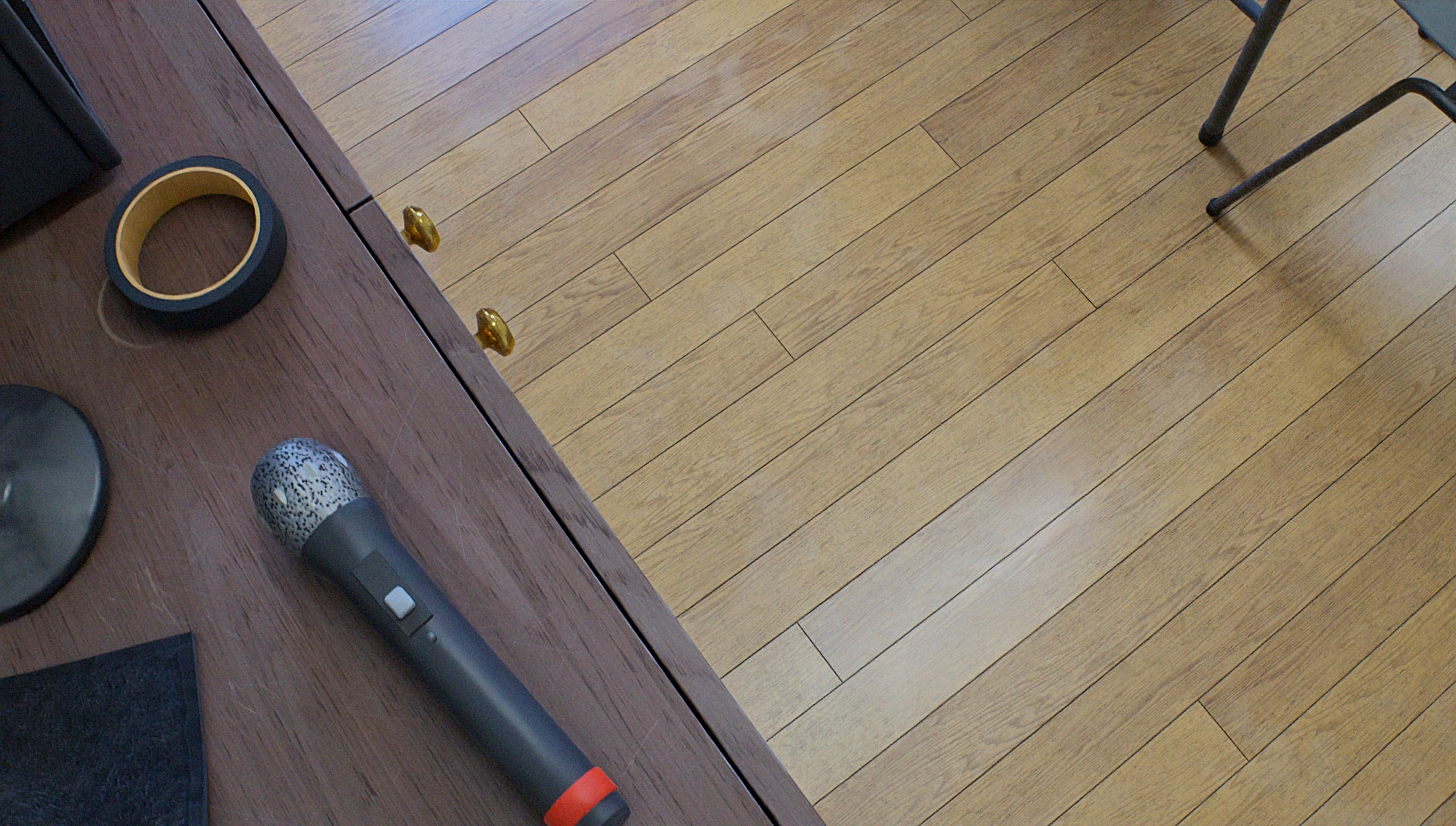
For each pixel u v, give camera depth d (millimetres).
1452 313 1661
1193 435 1604
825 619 1527
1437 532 1553
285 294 725
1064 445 1602
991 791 1452
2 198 709
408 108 1795
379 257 736
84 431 685
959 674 1501
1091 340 1653
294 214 744
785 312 1672
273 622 657
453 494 681
